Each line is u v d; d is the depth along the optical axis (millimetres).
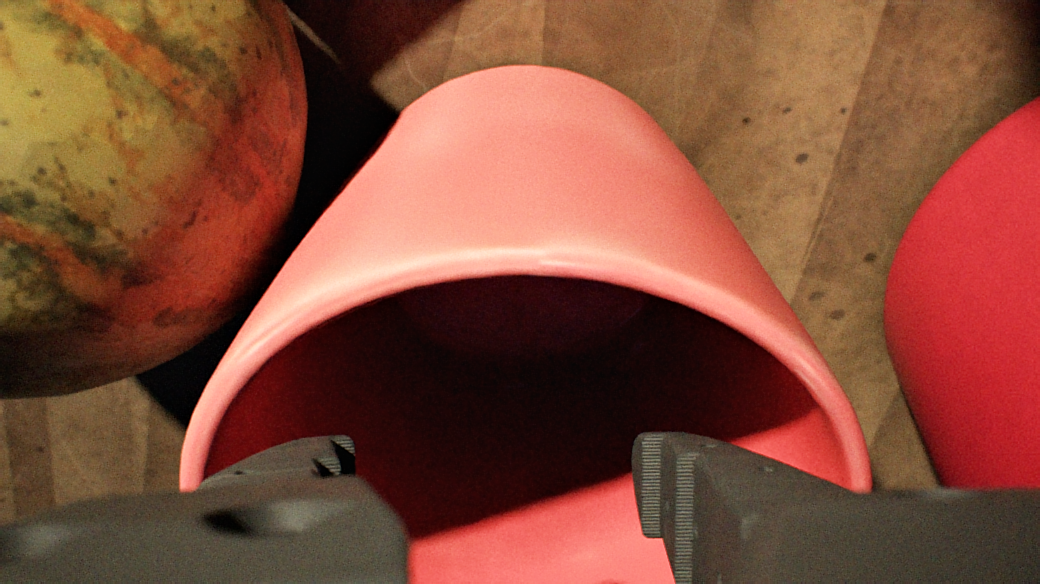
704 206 164
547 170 151
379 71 215
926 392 211
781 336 135
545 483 224
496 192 143
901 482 290
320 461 99
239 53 150
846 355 262
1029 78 217
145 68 138
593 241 131
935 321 208
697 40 211
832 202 235
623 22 209
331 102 219
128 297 149
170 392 266
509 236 130
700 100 219
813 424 160
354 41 211
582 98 192
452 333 246
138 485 286
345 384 212
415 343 240
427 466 221
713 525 90
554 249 128
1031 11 209
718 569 88
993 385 183
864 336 258
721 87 218
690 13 208
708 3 207
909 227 226
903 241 228
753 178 231
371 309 231
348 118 221
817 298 251
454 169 154
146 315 154
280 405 182
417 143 173
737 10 208
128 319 152
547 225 133
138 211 140
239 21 150
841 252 243
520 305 241
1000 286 189
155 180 140
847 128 224
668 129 223
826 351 261
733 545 82
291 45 169
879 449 282
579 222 135
